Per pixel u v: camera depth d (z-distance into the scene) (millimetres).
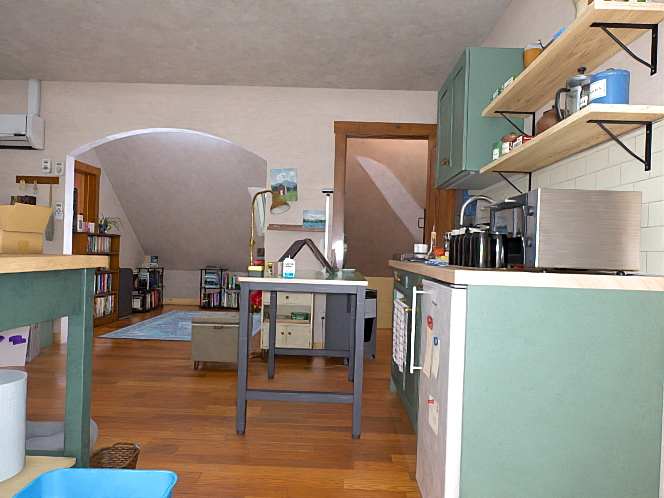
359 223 6442
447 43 3253
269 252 4242
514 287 1336
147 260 6783
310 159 4233
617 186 1577
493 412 1339
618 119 1399
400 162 5586
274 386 3159
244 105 4240
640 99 1483
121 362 3662
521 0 2532
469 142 2441
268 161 4239
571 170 1899
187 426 2401
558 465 1337
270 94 4236
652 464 1333
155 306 6845
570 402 1335
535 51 1868
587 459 1335
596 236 1342
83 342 1583
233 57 3613
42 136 4234
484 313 1338
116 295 5612
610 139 1632
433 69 3718
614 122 1417
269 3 2802
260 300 4542
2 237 1431
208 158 5641
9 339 3472
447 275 1429
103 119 4259
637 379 1332
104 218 5885
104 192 5863
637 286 1331
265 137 4238
